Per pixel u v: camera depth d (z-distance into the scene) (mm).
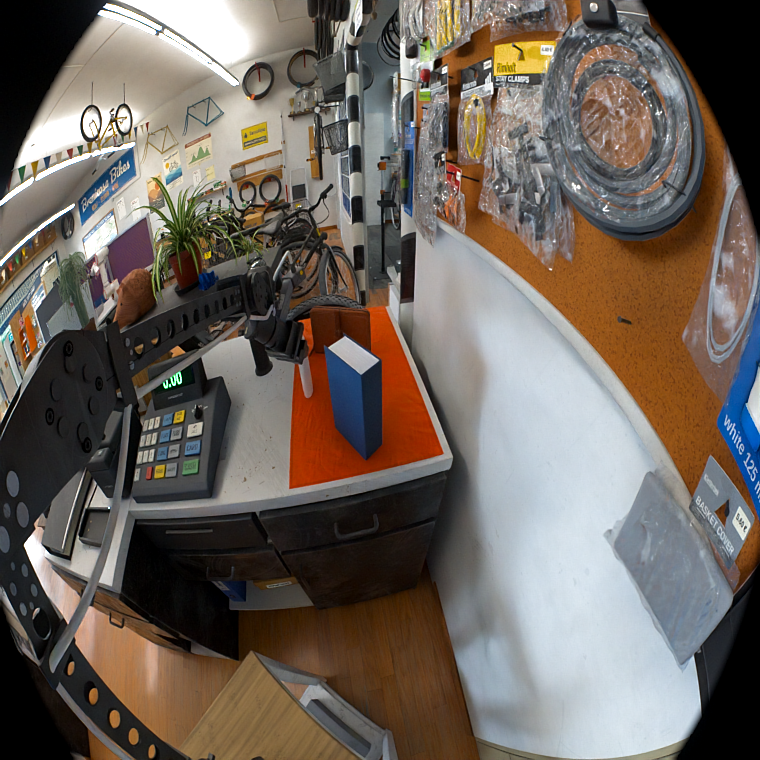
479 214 425
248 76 2992
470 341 575
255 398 701
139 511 454
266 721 283
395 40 3069
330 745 270
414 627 972
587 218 158
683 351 103
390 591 961
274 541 577
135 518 465
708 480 58
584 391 264
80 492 410
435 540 998
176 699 614
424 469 561
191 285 614
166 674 676
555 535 330
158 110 2545
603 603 209
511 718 393
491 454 533
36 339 1389
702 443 82
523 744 318
